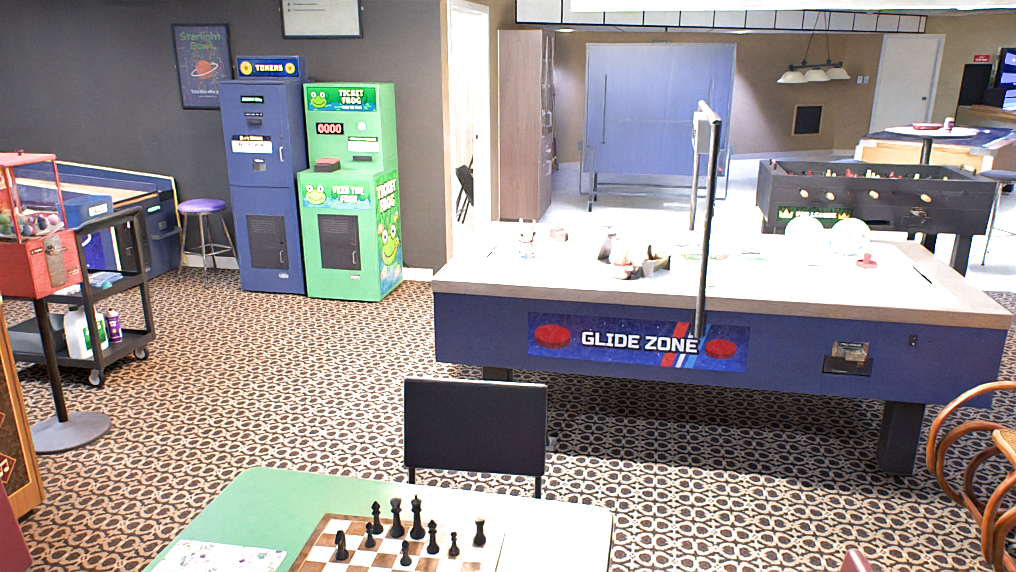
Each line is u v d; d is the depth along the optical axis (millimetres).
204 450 3284
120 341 4125
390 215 5270
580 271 3244
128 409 3659
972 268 6037
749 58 11541
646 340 3005
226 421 3541
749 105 11790
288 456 3236
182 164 5820
